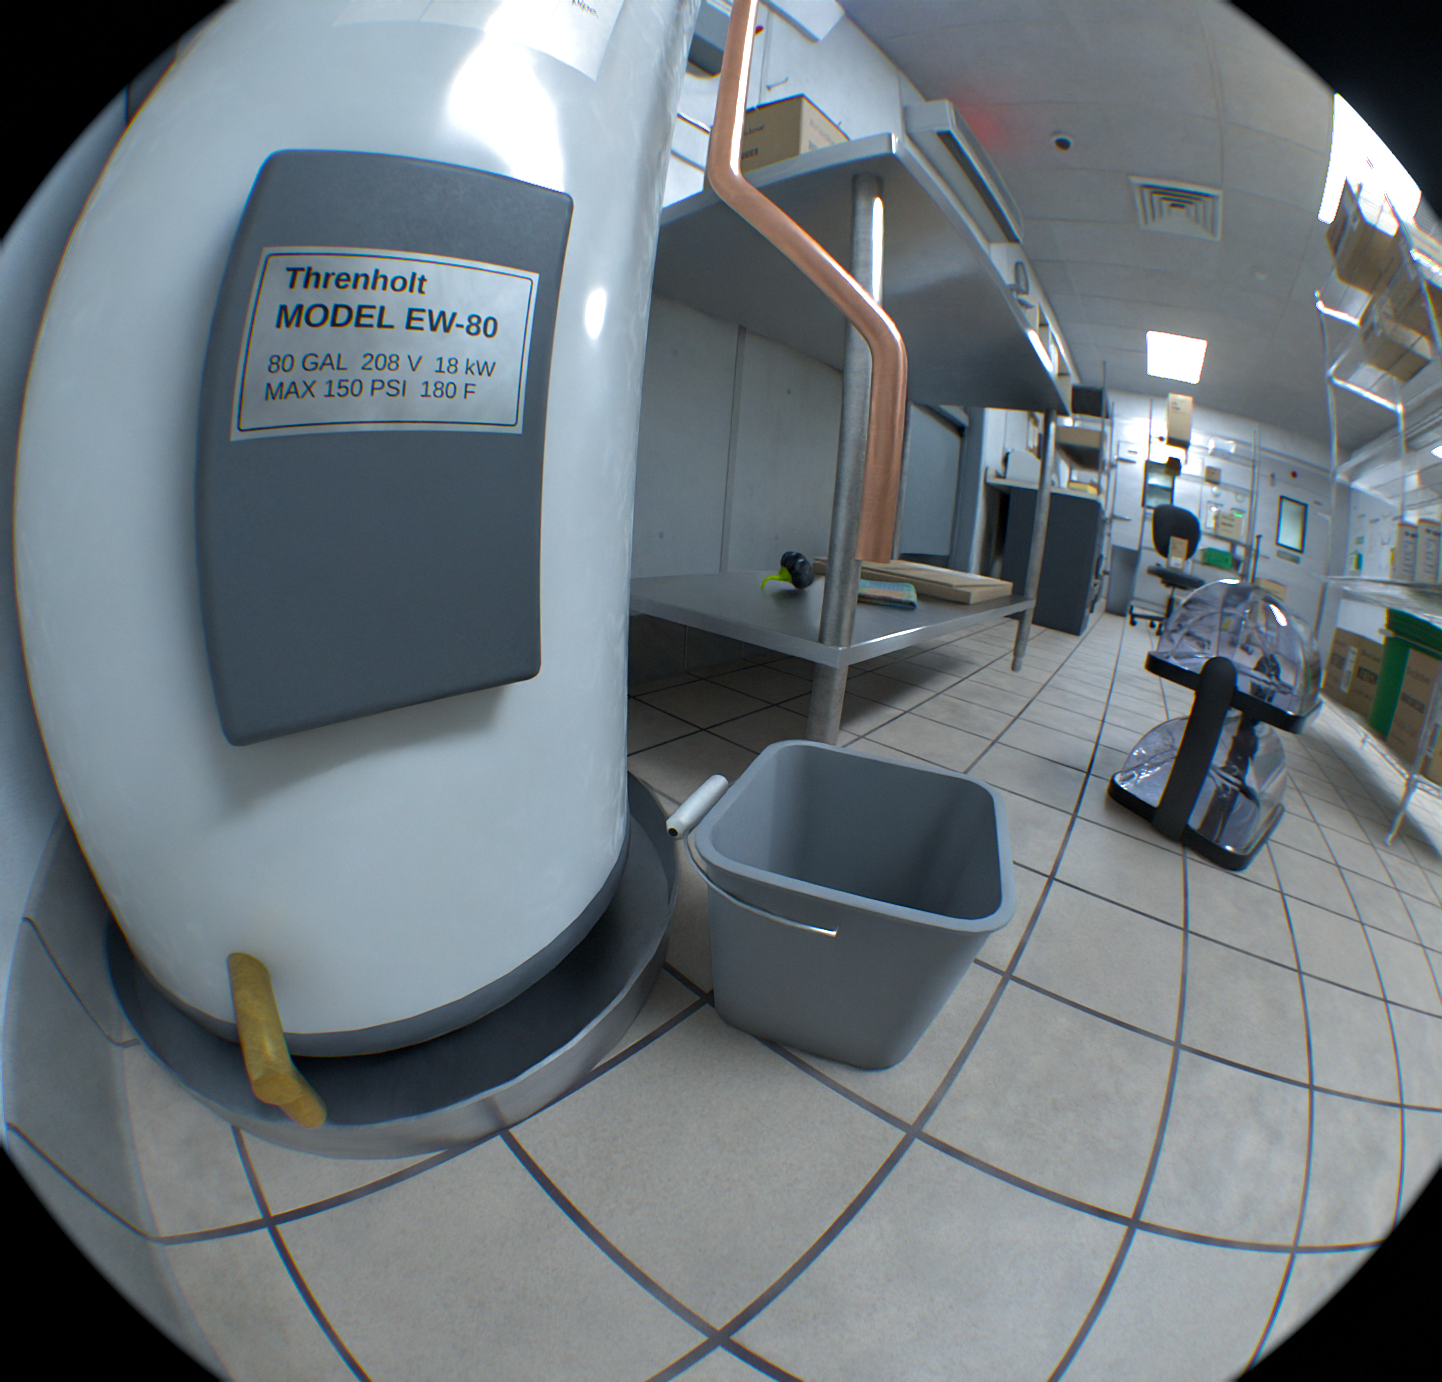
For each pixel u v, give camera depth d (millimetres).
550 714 297
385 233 119
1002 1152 252
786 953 320
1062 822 704
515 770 278
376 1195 180
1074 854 623
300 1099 141
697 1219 220
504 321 171
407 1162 214
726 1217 223
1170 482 6206
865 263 458
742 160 543
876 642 667
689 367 1027
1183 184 1061
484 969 283
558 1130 273
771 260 702
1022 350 891
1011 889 288
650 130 222
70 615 102
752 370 1160
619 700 403
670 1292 166
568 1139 267
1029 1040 351
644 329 330
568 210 166
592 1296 156
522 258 164
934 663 1548
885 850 474
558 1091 297
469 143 131
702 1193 240
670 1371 110
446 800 242
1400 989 186
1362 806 668
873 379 277
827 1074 338
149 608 124
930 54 939
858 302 256
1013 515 2504
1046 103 1007
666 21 160
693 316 984
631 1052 349
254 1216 113
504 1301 138
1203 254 1565
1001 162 1643
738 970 345
